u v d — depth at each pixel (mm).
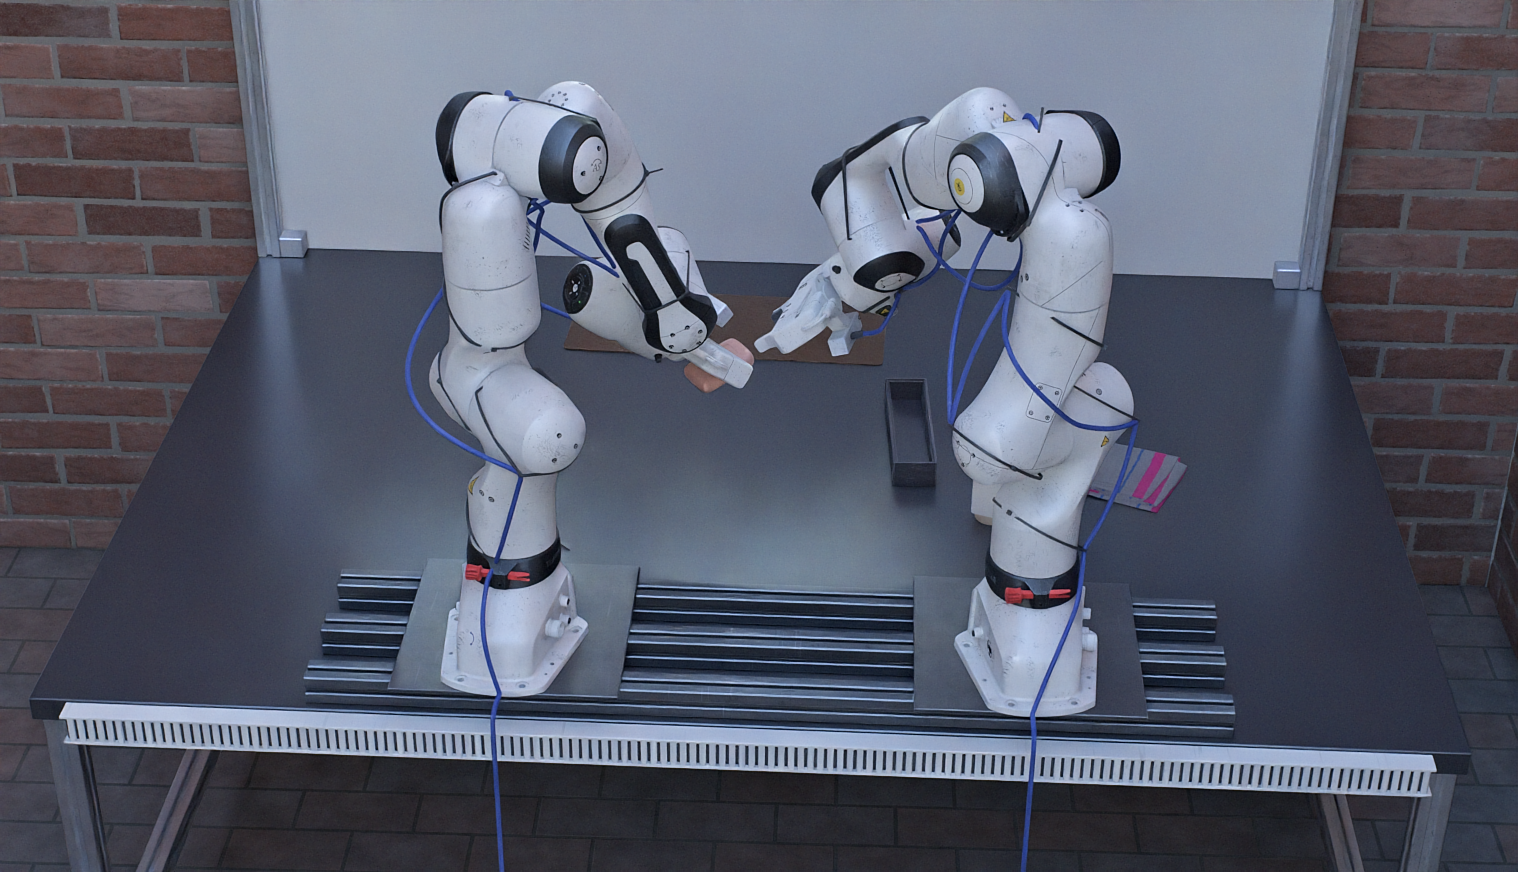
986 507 3385
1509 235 4155
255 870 3801
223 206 4200
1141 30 3854
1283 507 3449
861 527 3390
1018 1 3839
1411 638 3173
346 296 3979
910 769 2980
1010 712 2944
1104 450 2911
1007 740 2980
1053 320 2756
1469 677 4282
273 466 3514
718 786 3995
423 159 4034
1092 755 2957
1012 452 2814
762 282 4041
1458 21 3953
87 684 3053
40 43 4050
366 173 4053
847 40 3887
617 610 3128
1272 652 3142
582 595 3156
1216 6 3827
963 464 2846
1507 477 4408
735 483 3488
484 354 2874
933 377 3766
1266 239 4037
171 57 4055
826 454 3561
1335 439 3616
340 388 3714
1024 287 2767
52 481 4506
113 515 4543
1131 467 3523
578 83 2869
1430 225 4146
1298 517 3426
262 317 3912
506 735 2981
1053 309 2748
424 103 3981
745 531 3378
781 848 3862
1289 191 3989
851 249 3091
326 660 3036
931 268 3175
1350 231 4160
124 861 3816
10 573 4512
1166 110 3924
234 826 3893
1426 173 4097
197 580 3257
